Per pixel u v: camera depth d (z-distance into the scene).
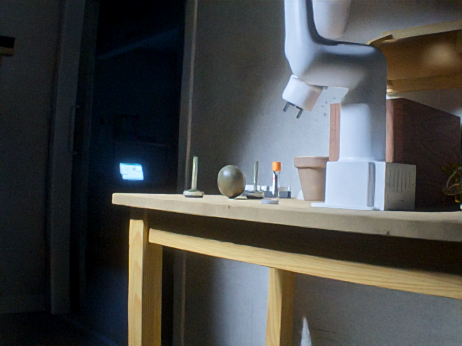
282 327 1.398
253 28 1.639
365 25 1.319
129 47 5.054
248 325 1.589
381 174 0.782
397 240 0.664
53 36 2.847
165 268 4.536
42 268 2.811
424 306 1.151
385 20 1.272
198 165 1.812
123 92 6.680
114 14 5.261
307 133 1.455
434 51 1.030
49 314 2.724
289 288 1.415
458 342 1.075
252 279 1.587
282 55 1.540
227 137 1.706
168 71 7.168
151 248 1.108
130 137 6.449
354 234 0.717
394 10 1.252
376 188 0.787
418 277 0.636
